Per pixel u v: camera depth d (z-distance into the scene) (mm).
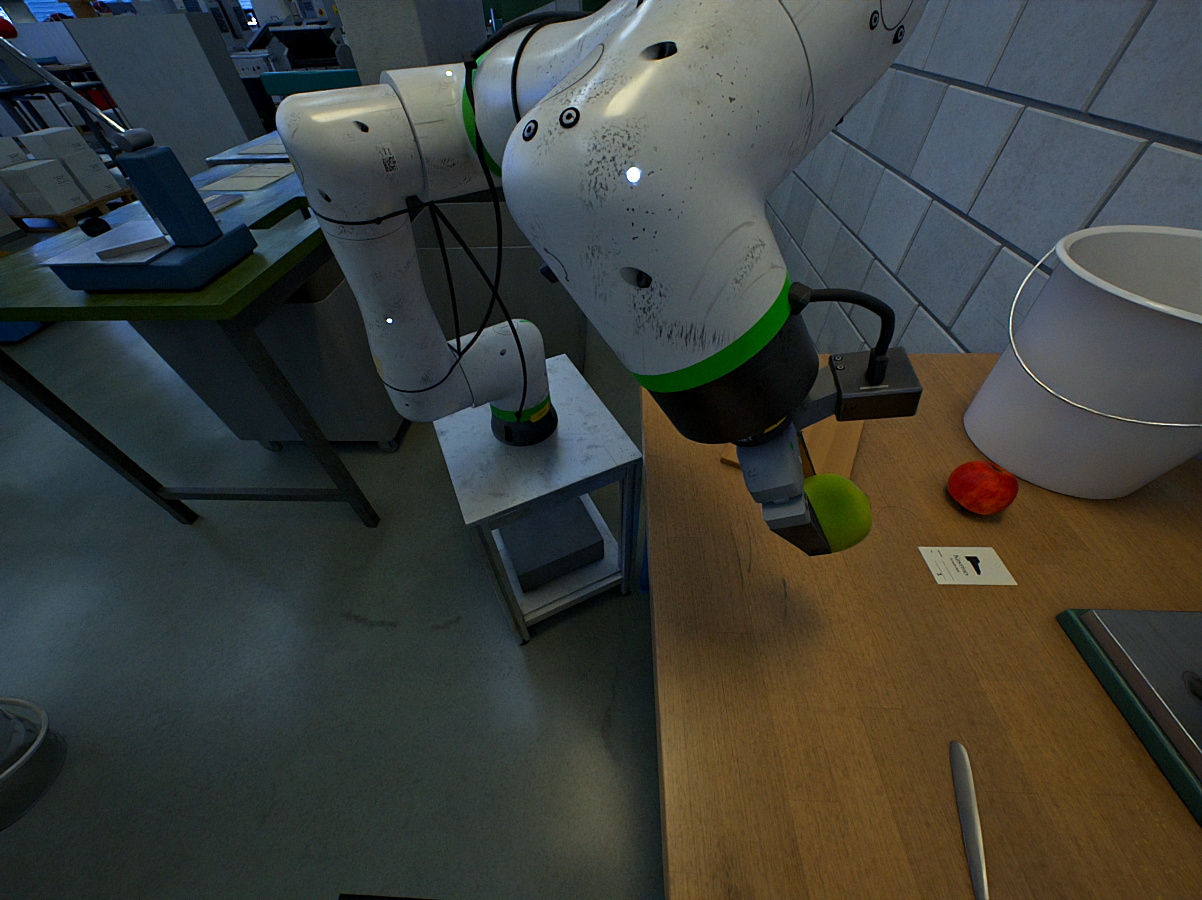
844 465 628
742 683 447
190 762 1131
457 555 1527
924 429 689
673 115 166
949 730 413
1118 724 412
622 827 1015
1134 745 401
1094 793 378
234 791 1086
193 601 1440
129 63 4067
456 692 1225
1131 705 409
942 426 693
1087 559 528
